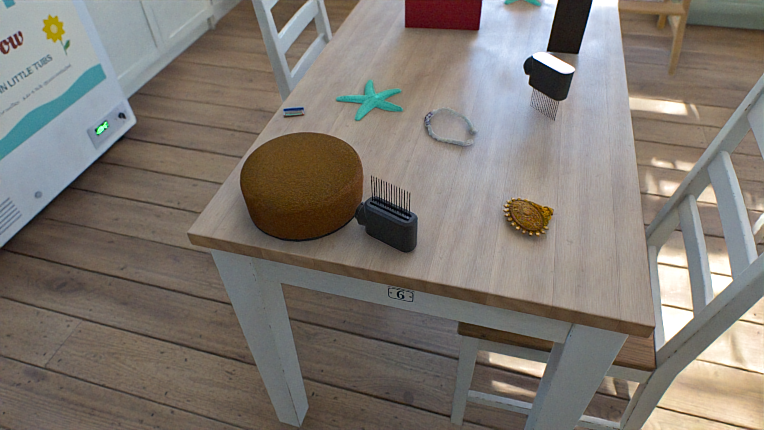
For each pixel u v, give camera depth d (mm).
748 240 805
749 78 2478
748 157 2055
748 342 1467
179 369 1467
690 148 2109
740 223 835
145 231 1872
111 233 1870
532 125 985
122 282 1704
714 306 817
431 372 1433
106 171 2132
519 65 1151
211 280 1696
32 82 1756
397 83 1114
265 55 2819
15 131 1728
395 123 1005
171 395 1412
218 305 1623
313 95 1090
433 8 1261
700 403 1344
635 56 2669
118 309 1625
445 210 826
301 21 1492
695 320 860
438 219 812
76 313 1619
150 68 2660
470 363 1094
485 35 1263
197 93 2554
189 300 1641
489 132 973
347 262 754
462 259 751
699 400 1350
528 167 896
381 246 775
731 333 1489
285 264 836
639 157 2077
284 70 1388
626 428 1120
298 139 849
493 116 1011
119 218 1926
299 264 783
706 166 1000
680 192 1065
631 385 1386
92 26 1957
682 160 2054
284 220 752
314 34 2984
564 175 877
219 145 2235
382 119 1017
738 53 2655
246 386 1423
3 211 1738
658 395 999
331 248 775
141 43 2510
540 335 778
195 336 1544
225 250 813
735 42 2740
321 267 772
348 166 797
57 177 1924
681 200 1069
